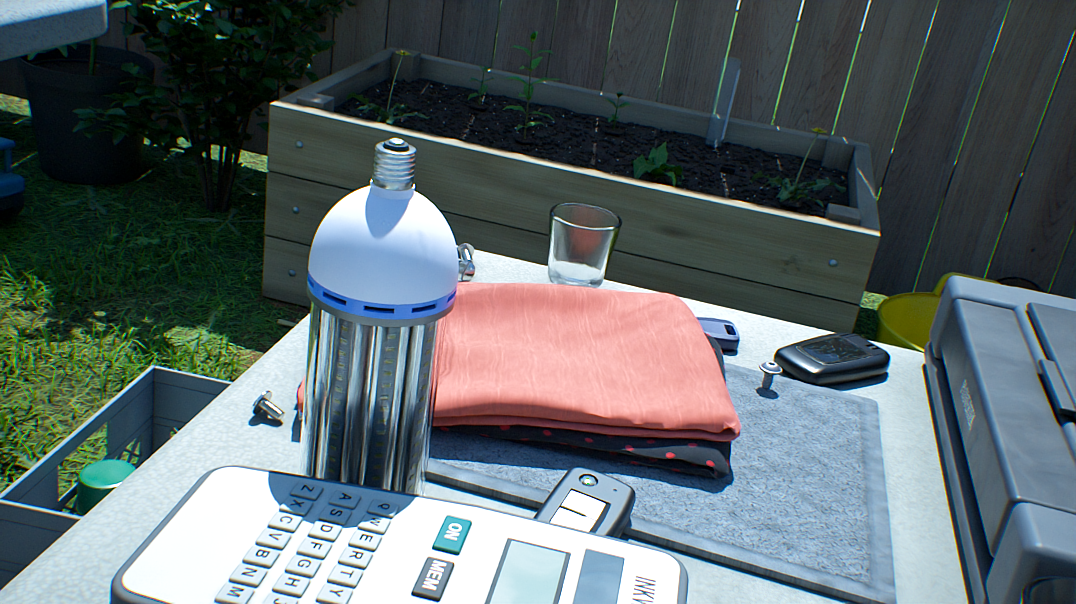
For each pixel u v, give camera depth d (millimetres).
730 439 589
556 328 678
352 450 485
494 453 580
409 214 452
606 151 2465
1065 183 2655
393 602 403
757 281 2131
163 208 2765
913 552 566
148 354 2079
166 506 510
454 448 578
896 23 2607
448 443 582
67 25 1330
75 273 2313
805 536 555
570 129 2597
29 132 3105
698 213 2108
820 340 748
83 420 1895
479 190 2194
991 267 2762
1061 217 2684
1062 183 2656
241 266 2530
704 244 2128
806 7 2637
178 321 2246
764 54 2698
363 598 403
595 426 586
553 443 590
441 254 457
